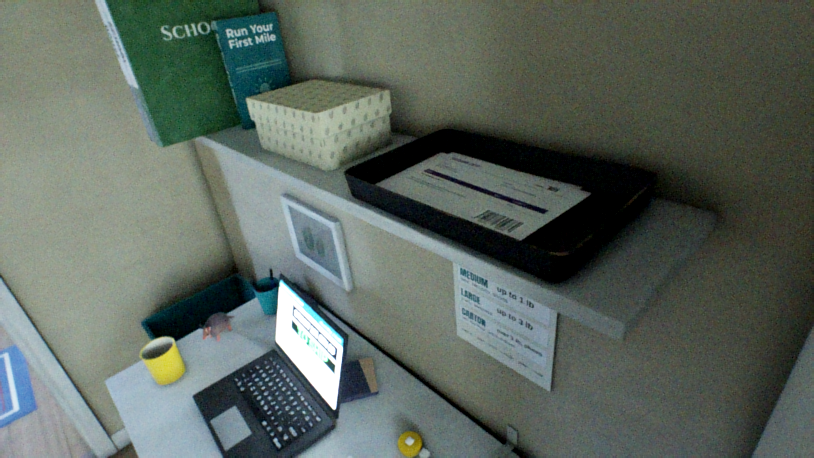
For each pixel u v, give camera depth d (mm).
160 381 1142
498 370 858
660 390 604
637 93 471
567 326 680
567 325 680
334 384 977
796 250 425
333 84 764
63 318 1576
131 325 1747
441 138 671
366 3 711
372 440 961
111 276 1644
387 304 1080
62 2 1326
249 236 1662
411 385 1077
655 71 451
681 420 599
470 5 575
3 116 1311
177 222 1751
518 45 549
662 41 435
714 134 436
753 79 396
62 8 1330
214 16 834
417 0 634
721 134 431
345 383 1086
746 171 429
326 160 649
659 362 587
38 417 2040
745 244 455
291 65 953
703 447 592
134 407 1100
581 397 722
